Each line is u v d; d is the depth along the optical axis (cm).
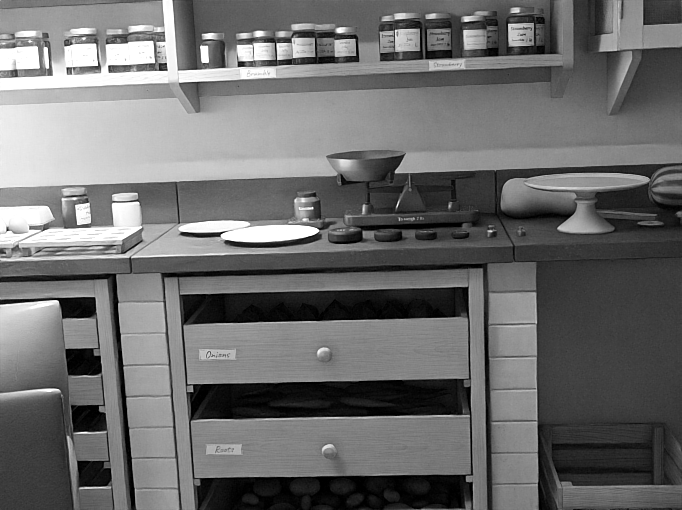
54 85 247.3
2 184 276.7
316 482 261.8
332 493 266.7
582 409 276.6
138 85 266.9
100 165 273.8
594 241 218.4
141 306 233.0
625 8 217.8
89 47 248.6
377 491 258.9
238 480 281.8
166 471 240.0
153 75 245.1
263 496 262.4
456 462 232.0
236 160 270.8
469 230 239.7
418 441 231.7
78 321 232.3
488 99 263.1
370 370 229.5
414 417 230.8
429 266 272.3
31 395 156.1
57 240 230.6
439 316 256.4
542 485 268.6
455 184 247.3
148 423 238.1
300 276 226.8
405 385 269.6
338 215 269.0
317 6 261.9
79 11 266.5
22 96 269.7
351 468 234.1
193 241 241.7
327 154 268.8
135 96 267.5
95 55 249.8
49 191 273.5
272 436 234.1
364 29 262.1
